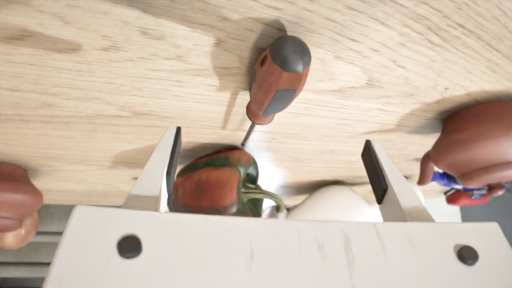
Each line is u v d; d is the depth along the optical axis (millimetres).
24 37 157
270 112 205
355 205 527
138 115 260
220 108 262
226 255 88
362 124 323
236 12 161
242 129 308
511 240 3635
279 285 83
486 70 234
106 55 182
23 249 640
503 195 3776
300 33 181
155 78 211
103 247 86
